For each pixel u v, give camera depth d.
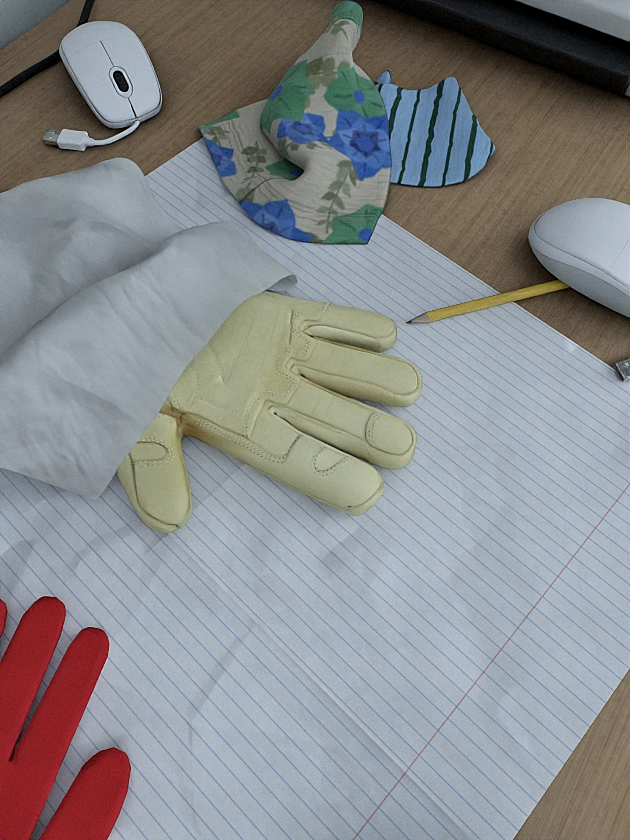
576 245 0.409
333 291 0.445
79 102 0.535
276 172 0.486
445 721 0.322
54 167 0.500
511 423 0.398
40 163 0.502
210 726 0.322
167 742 0.318
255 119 0.517
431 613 0.346
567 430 0.396
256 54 0.563
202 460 0.387
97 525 0.369
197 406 0.372
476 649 0.338
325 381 0.390
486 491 0.378
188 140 0.514
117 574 0.356
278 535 0.366
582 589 0.352
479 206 0.481
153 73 0.515
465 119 0.502
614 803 0.307
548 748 0.317
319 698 0.327
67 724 0.311
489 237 0.467
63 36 0.575
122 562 0.359
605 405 0.404
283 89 0.484
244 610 0.347
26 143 0.513
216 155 0.496
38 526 0.369
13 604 0.349
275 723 0.322
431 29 0.579
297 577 0.355
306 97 0.478
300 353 0.391
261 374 0.382
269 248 0.462
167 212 0.478
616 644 0.339
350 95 0.481
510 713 0.324
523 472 0.383
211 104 0.533
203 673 0.333
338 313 0.407
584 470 0.384
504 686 0.330
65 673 0.324
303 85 0.479
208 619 0.345
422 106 0.516
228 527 0.368
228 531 0.367
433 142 0.503
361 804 0.306
